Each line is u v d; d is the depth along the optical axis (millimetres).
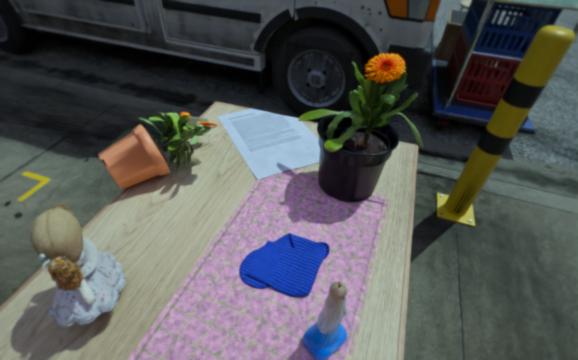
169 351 451
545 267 1434
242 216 639
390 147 660
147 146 638
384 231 631
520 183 1847
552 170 1948
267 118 912
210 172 737
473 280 1370
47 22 2423
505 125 1267
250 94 2487
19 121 2093
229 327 479
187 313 492
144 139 640
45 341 458
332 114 669
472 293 1325
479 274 1393
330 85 2036
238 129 868
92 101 2313
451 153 2032
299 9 1771
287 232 614
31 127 2050
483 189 1796
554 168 1963
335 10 1715
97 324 478
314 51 1933
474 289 1339
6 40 2708
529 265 1438
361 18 1703
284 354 455
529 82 1147
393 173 761
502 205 1710
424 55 1712
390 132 662
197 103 2354
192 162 760
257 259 557
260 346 461
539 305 1299
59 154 1866
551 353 1164
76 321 433
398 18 1645
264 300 512
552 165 1984
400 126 2239
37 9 2321
